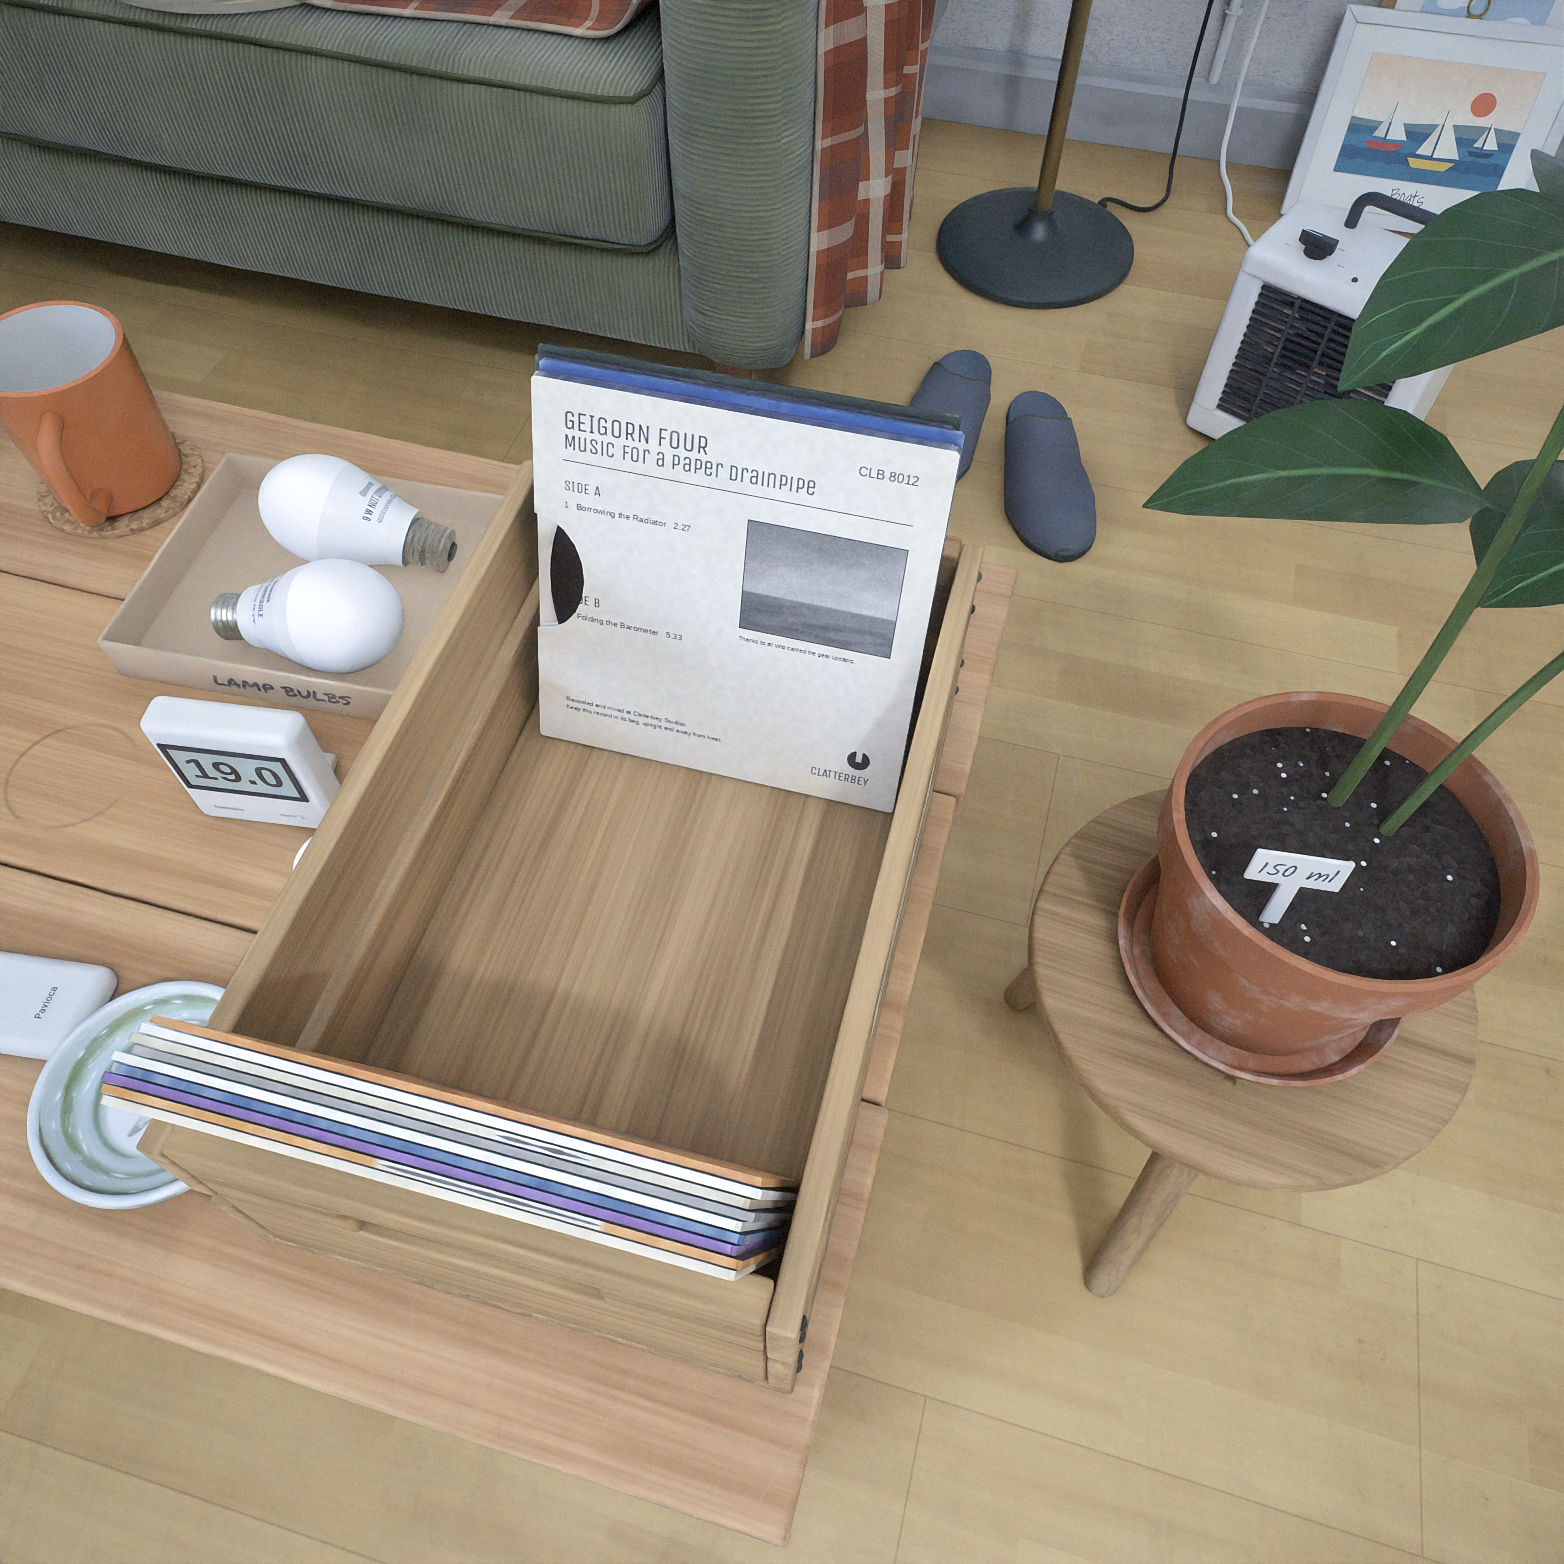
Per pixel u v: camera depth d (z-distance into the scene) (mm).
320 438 768
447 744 542
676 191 1101
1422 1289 907
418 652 514
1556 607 1284
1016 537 1340
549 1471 839
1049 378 1492
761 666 571
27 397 641
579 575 571
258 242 1301
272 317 1553
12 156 1304
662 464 526
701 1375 469
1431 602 1287
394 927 530
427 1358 472
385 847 504
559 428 529
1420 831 637
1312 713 668
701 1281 370
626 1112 517
